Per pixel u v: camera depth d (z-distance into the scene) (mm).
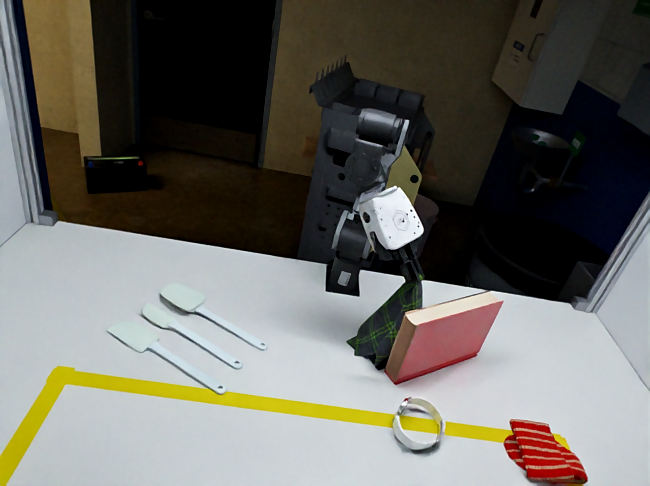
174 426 740
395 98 2344
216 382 815
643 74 1719
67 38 3313
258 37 3265
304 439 762
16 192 1045
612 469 823
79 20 2766
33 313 879
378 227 833
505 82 2973
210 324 939
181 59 3360
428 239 3290
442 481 745
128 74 3420
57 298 922
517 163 3197
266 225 3054
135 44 3314
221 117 3572
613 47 2346
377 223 833
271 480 696
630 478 815
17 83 936
